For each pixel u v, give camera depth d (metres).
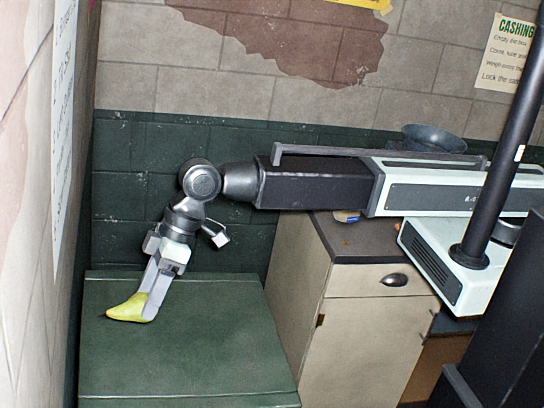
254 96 1.980
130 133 1.946
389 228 1.847
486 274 1.092
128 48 1.796
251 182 0.990
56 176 0.697
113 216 2.094
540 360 1.039
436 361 2.445
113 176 2.013
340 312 1.813
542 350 1.021
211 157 2.063
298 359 1.959
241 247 2.294
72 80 0.853
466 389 1.180
